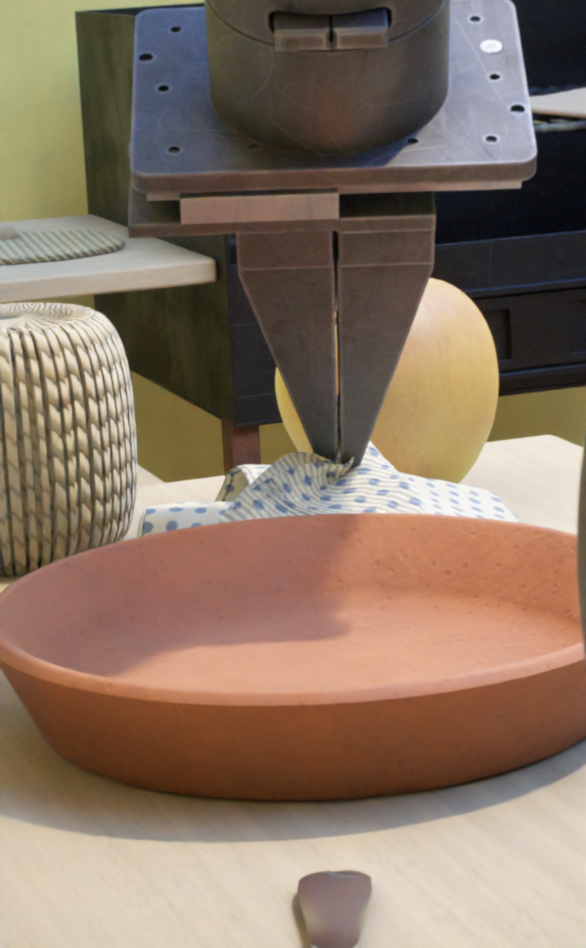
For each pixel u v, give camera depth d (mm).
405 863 518
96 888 513
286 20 626
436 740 549
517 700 552
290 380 709
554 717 564
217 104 668
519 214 2456
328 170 652
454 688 541
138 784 568
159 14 702
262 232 666
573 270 2048
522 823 536
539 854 519
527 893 499
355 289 688
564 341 2048
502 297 2023
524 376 2037
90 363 753
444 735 548
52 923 497
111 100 2201
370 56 637
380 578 681
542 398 2571
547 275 2041
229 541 683
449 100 671
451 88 675
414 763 551
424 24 641
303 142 654
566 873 508
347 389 711
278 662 634
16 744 605
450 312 799
